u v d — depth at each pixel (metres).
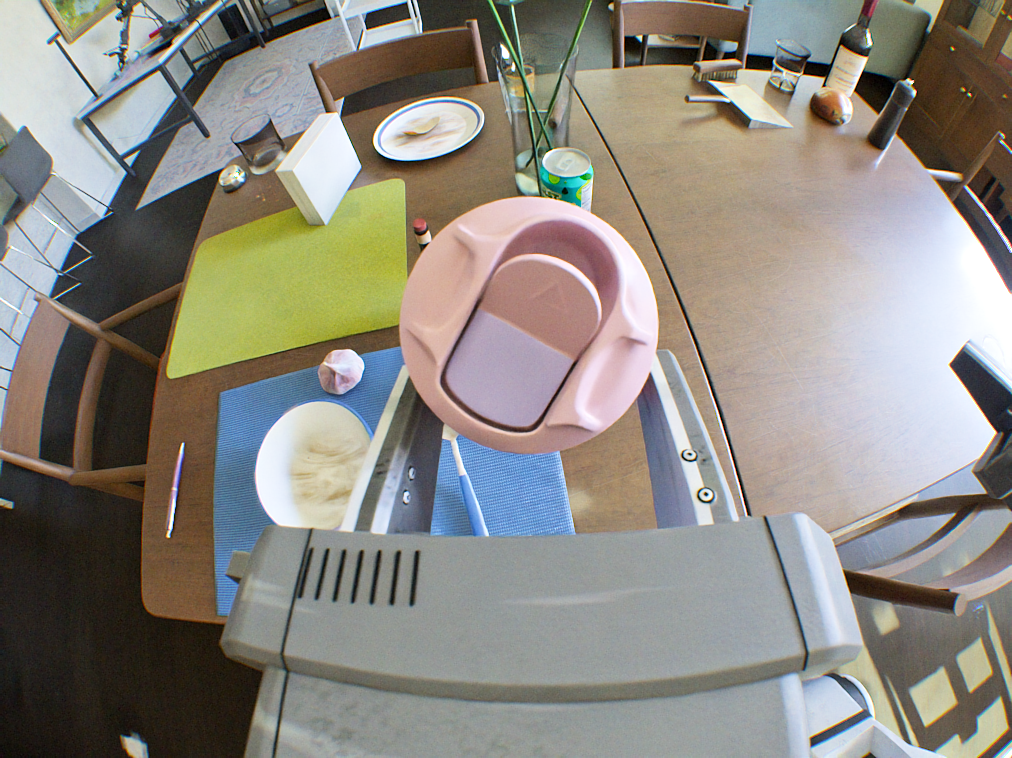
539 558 0.058
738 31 0.800
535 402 0.091
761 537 0.054
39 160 1.474
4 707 0.865
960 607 0.225
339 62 0.774
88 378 0.741
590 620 0.050
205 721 0.942
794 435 0.427
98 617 1.104
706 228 0.558
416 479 0.100
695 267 0.533
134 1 1.497
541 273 0.076
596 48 2.152
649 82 0.733
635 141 0.651
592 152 0.647
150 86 2.609
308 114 2.183
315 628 0.053
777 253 0.529
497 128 0.701
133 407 1.476
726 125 0.657
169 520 0.464
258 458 0.426
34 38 1.218
